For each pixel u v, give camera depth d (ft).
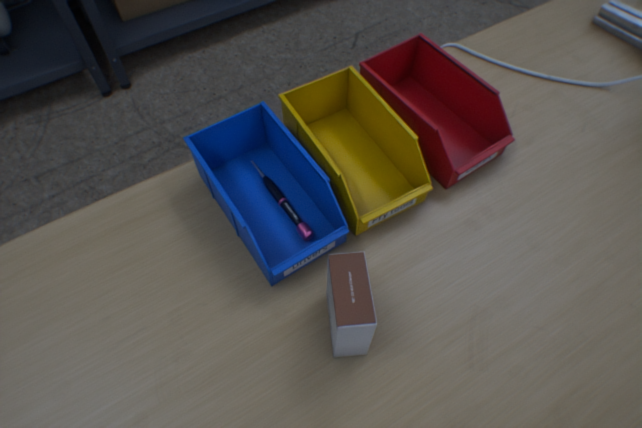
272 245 1.682
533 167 1.889
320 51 6.228
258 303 1.569
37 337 1.513
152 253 1.685
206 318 1.542
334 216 1.650
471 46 2.337
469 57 2.288
